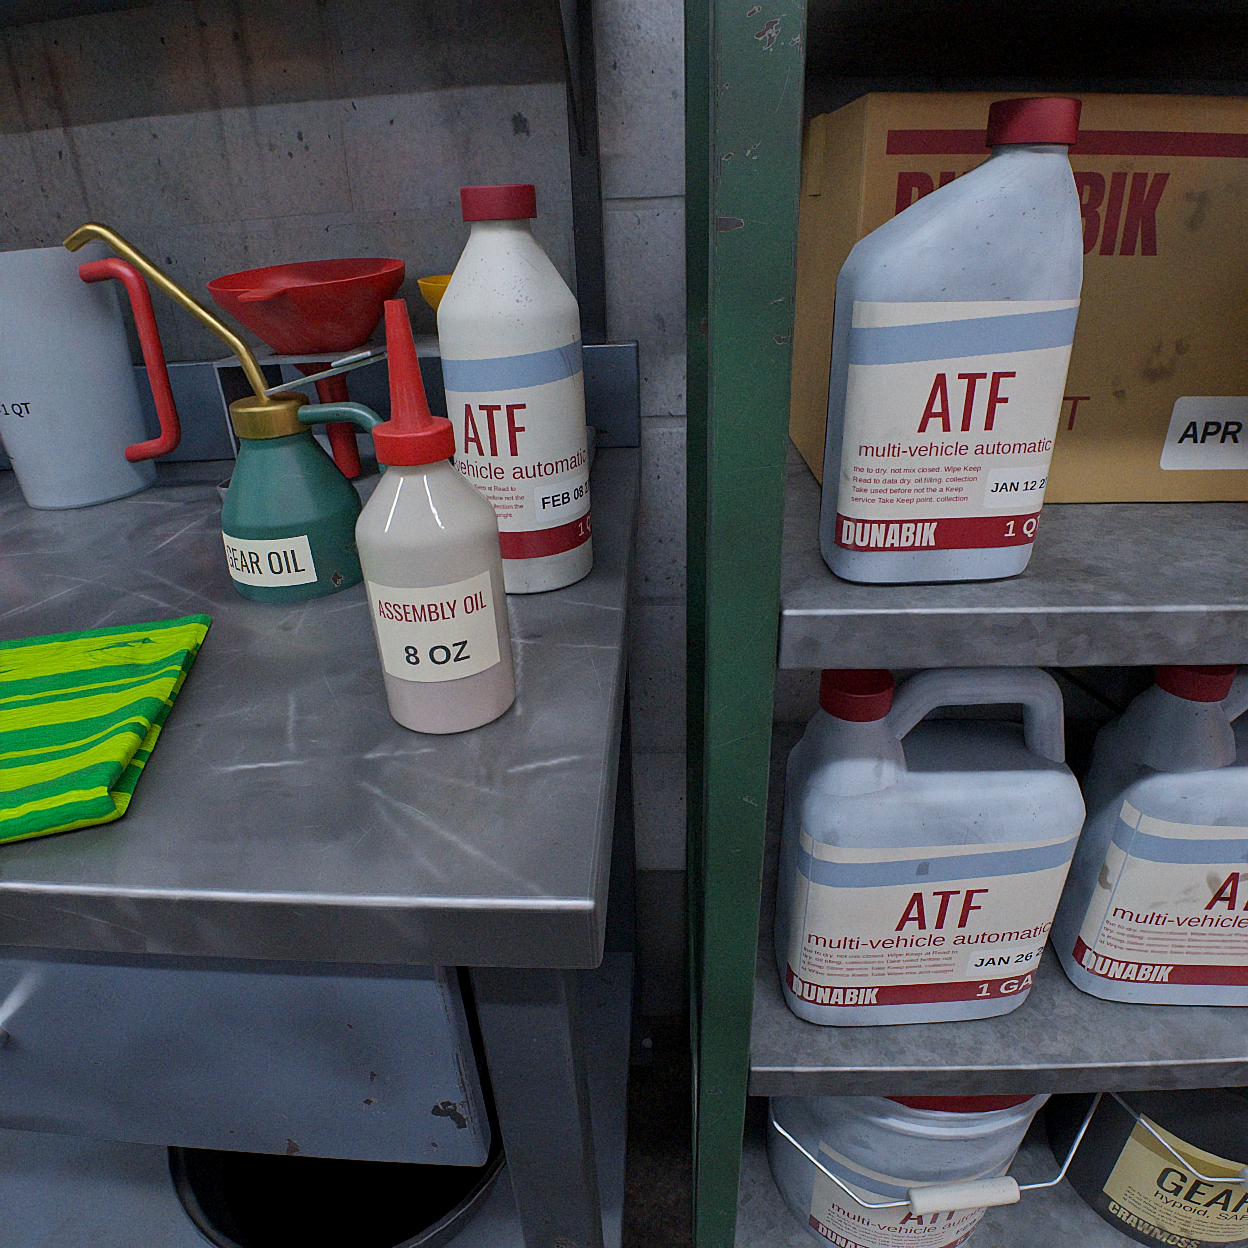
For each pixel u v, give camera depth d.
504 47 0.672
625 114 0.692
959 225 0.343
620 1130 0.855
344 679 0.417
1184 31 0.466
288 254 0.758
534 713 0.383
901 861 0.514
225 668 0.432
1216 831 0.512
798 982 0.583
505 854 0.299
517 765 0.347
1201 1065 0.554
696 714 0.927
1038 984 0.621
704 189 0.681
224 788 0.339
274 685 0.414
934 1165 0.708
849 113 0.461
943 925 0.542
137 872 0.294
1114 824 0.553
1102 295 0.465
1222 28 0.453
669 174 0.712
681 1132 1.073
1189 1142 0.733
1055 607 0.395
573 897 0.279
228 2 0.662
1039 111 0.330
